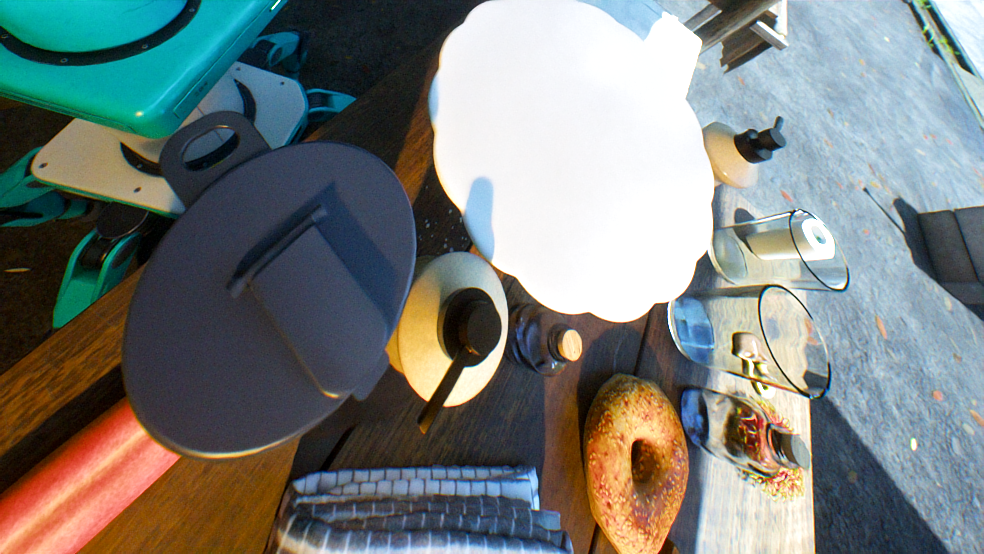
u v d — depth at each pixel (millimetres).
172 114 386
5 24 319
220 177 151
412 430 252
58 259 787
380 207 162
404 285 148
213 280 129
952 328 1589
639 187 297
